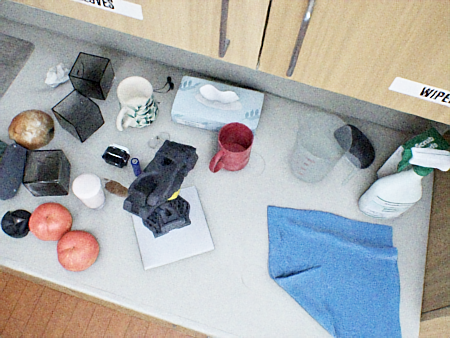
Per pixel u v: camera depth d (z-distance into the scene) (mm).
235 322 883
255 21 518
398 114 1060
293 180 1034
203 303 896
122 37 1124
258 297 908
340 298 913
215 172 1006
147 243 931
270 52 557
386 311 907
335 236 961
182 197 983
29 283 1753
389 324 895
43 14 1140
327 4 466
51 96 1097
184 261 932
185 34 576
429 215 1015
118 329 1697
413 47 481
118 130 1065
